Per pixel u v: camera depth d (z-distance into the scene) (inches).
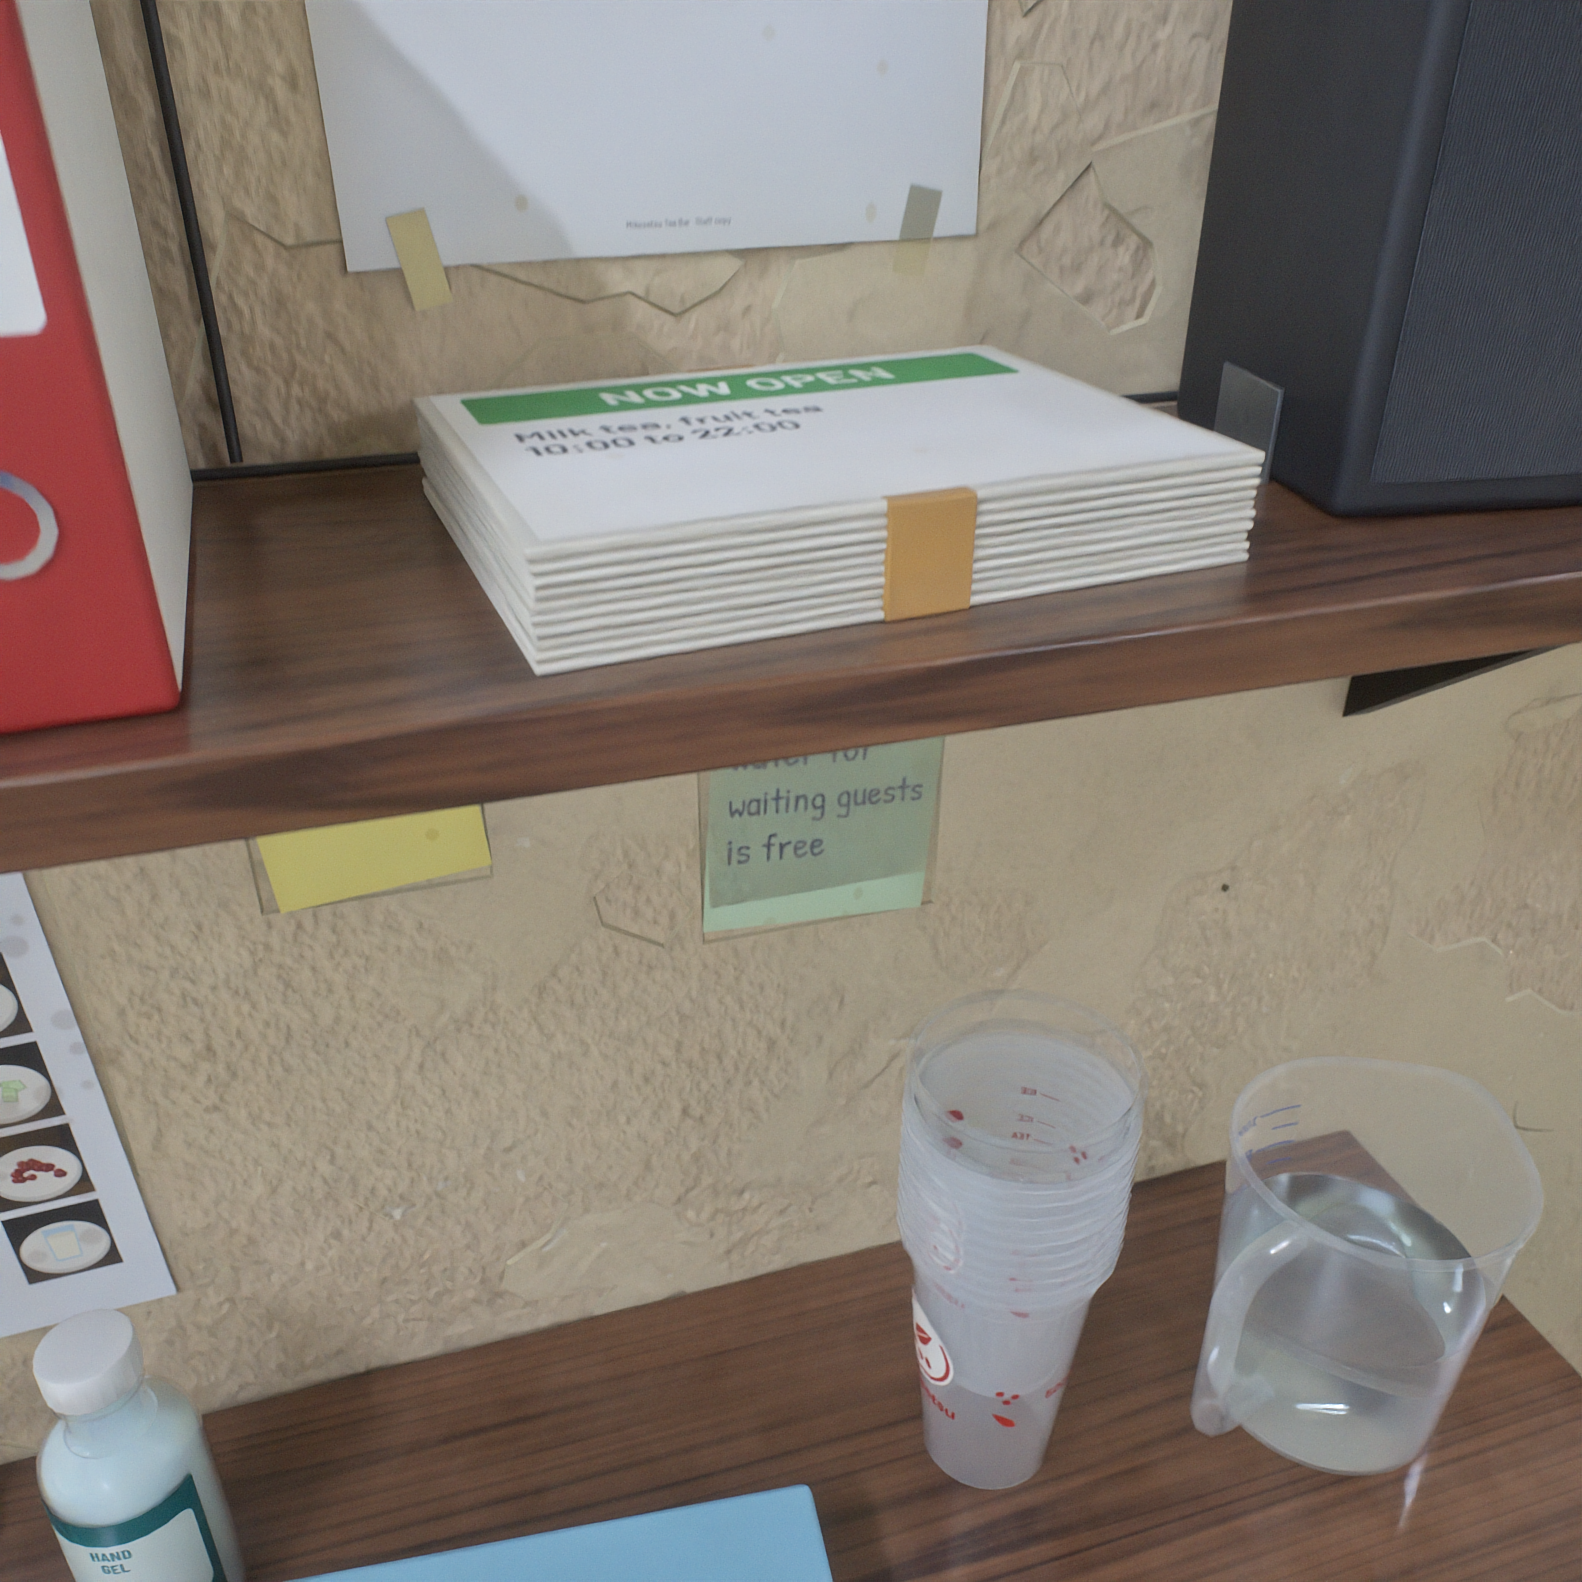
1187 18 18.53
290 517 16.29
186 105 15.56
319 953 21.17
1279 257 16.78
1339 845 26.83
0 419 10.27
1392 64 14.29
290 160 16.12
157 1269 23.04
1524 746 27.19
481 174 16.73
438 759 11.76
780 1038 24.83
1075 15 18.08
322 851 20.36
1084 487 13.86
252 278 16.63
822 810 22.72
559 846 21.56
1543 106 14.13
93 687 11.40
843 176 18.01
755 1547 20.17
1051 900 25.23
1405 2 14.00
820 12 17.00
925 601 13.59
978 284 19.33
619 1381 25.36
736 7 16.69
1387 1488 23.54
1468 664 22.06
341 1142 22.98
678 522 12.48
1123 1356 25.84
